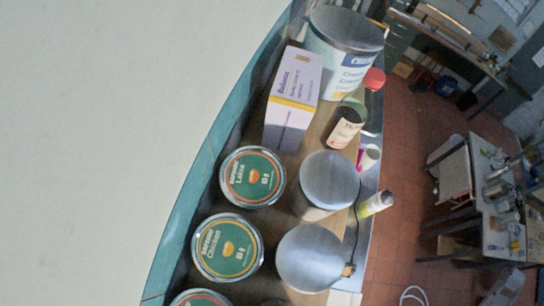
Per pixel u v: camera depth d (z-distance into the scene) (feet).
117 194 0.375
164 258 0.713
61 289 0.205
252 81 1.283
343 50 1.351
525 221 4.090
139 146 0.420
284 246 0.936
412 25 6.469
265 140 1.427
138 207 0.474
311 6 2.900
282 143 1.423
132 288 0.485
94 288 0.306
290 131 1.292
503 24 5.926
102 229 0.335
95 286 0.310
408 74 8.987
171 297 0.872
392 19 6.645
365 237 2.945
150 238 0.573
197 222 1.072
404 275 5.524
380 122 3.888
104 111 0.281
